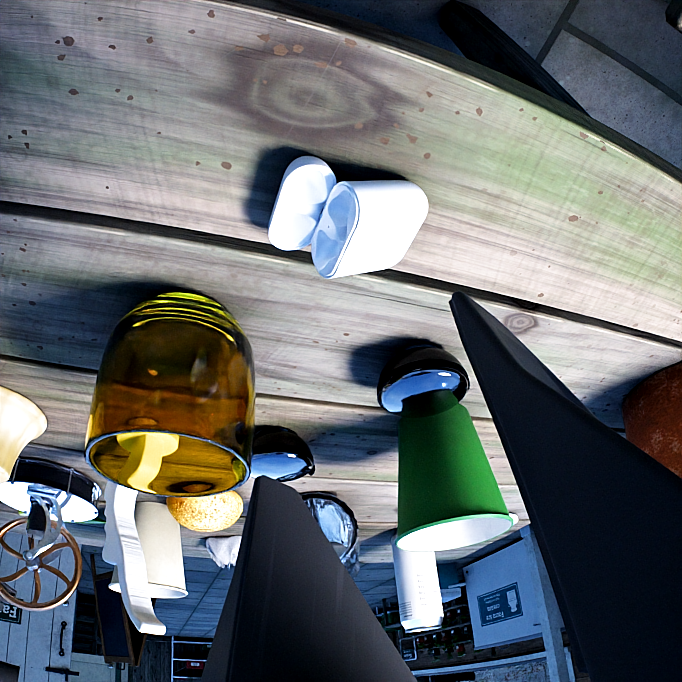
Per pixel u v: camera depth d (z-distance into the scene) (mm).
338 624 109
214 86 162
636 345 315
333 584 116
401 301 262
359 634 110
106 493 342
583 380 346
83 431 355
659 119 921
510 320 282
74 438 364
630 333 308
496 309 273
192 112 169
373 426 373
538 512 52
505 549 3926
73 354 277
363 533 612
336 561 122
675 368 337
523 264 246
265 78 162
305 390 325
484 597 4028
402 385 275
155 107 165
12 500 412
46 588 2158
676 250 242
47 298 238
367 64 160
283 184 182
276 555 112
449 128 183
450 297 262
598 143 188
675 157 1003
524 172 200
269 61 157
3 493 397
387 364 288
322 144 186
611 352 319
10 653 1871
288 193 192
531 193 210
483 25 629
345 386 324
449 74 164
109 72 151
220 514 433
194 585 4575
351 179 200
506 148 191
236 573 107
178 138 177
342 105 173
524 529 3433
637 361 332
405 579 553
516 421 62
